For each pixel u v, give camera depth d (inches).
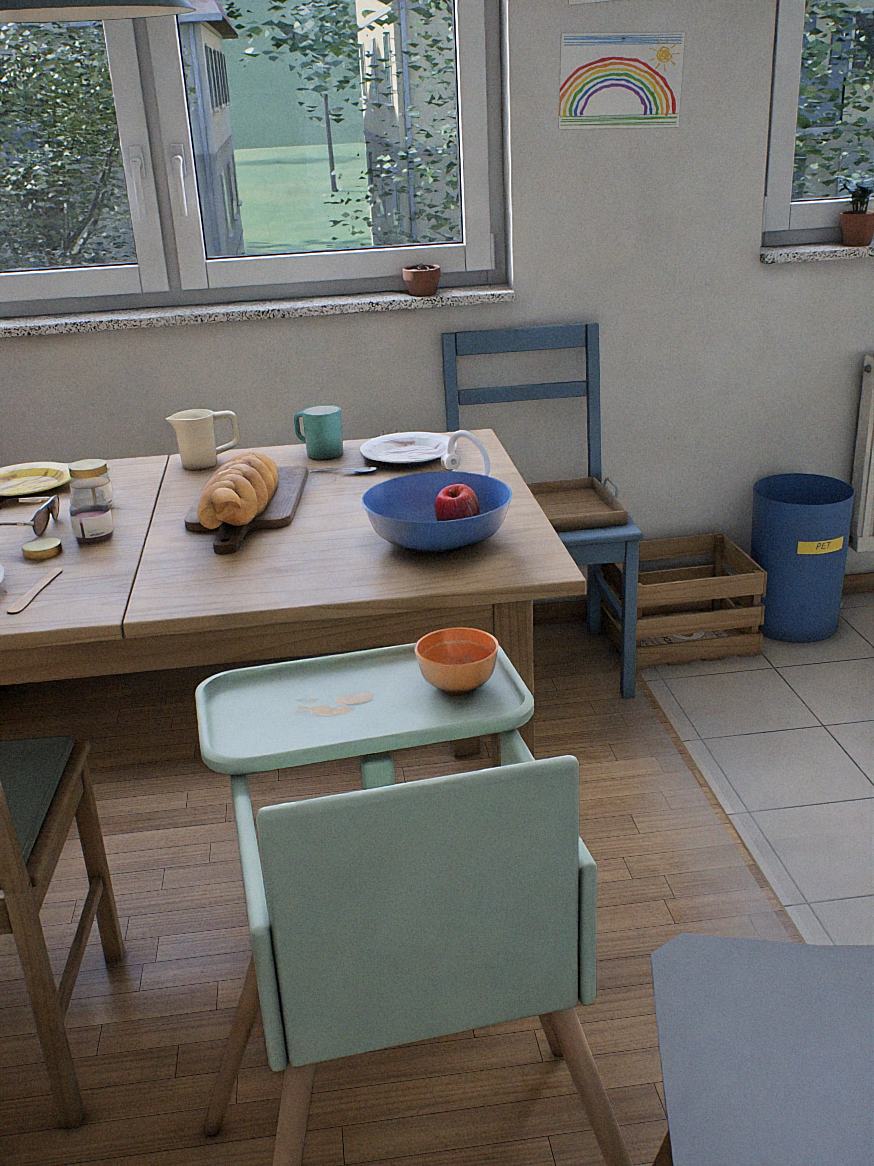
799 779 100.88
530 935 47.67
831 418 126.30
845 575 134.04
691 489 127.53
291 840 43.17
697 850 92.48
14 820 68.23
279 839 43.03
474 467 90.55
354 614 68.76
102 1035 77.31
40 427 115.77
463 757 106.59
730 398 123.89
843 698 113.18
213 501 75.83
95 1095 72.72
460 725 55.88
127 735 112.99
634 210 114.76
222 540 76.81
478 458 92.60
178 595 70.45
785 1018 52.62
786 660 120.82
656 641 124.76
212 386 116.34
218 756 54.20
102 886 80.61
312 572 72.77
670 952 55.69
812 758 103.79
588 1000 49.84
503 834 45.34
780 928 83.77
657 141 112.42
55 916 88.68
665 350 120.86
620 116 111.01
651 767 103.66
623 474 125.80
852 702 112.41
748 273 118.74
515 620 73.39
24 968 65.38
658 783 101.31
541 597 69.89
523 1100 70.86
